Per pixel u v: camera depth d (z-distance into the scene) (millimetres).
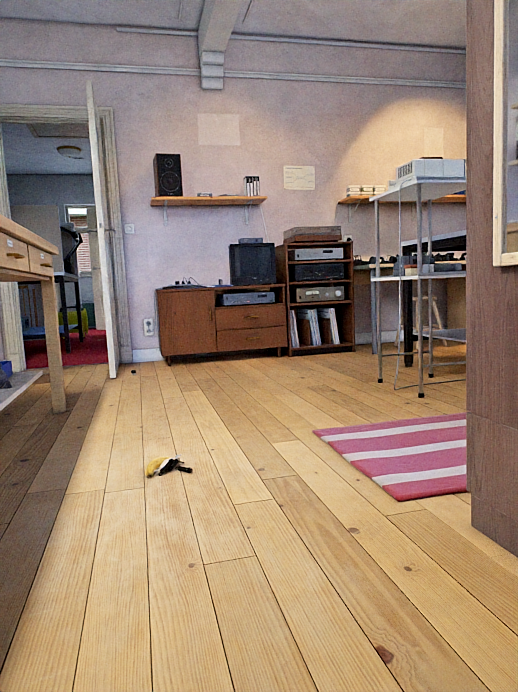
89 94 3315
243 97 4336
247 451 1834
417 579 1001
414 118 4721
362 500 1375
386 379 3047
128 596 991
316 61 4451
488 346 1097
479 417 1145
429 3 3950
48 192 8824
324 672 773
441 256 4337
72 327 5925
